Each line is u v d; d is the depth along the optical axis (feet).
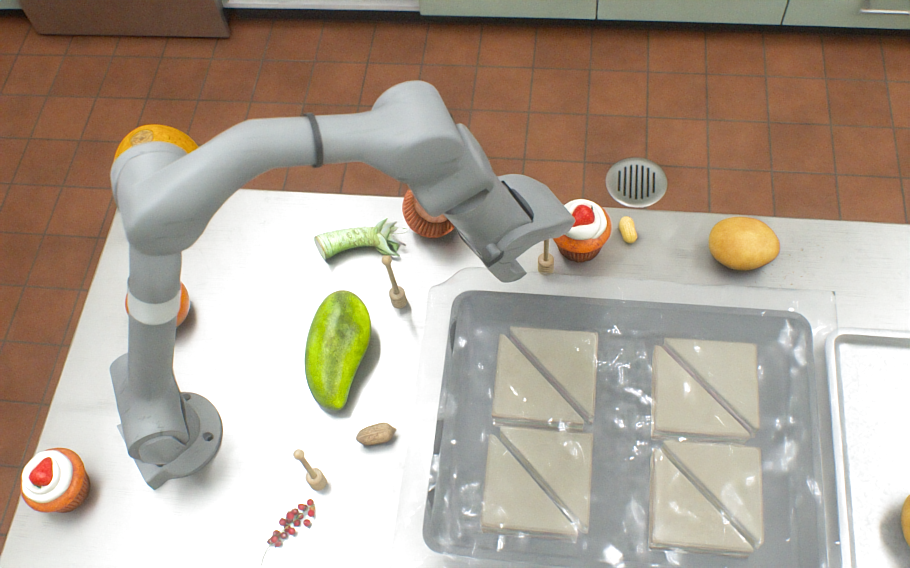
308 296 3.921
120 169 2.440
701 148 7.650
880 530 3.217
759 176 7.463
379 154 2.551
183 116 8.371
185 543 3.453
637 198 7.470
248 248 4.069
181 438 3.309
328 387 3.568
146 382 3.109
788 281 3.736
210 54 8.715
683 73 8.052
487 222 3.040
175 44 8.826
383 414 3.628
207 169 2.356
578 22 8.393
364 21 8.725
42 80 8.774
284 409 3.679
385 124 2.546
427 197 2.792
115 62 8.790
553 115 7.964
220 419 3.664
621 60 8.190
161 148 2.462
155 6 8.475
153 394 3.181
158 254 2.489
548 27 8.463
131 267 2.666
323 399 3.575
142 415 3.217
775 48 8.091
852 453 3.359
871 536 3.210
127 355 3.358
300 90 8.383
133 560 3.440
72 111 8.539
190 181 2.351
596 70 8.162
